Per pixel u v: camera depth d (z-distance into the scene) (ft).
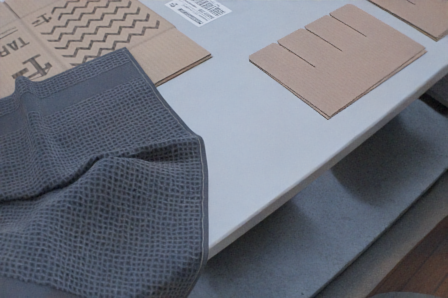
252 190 1.971
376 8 2.823
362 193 4.612
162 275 1.720
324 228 4.374
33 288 1.488
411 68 2.451
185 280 1.771
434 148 4.955
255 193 1.961
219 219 1.886
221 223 1.873
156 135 2.164
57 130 2.171
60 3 2.905
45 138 2.080
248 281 4.057
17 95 2.287
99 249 1.753
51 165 1.980
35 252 1.577
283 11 2.794
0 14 2.874
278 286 4.017
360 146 4.999
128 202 1.857
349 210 4.491
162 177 1.952
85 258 1.699
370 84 2.351
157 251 1.784
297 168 2.038
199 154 2.080
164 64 2.464
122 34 2.648
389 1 2.844
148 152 2.024
